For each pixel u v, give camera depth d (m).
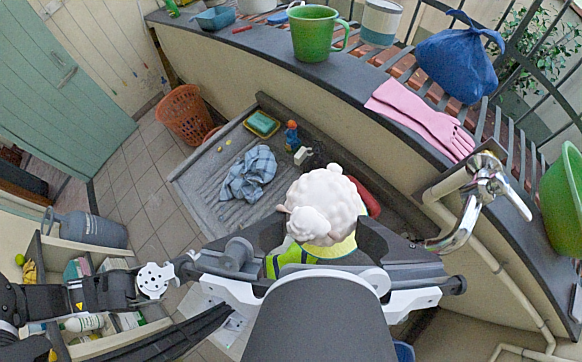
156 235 1.181
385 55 1.868
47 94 0.625
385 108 0.323
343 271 0.067
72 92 0.832
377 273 0.066
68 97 0.820
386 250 0.111
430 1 0.290
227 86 0.846
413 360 0.572
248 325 0.568
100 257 0.807
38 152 0.752
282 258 0.395
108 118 1.293
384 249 0.117
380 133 0.369
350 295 0.054
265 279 0.091
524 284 0.216
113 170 1.457
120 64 1.158
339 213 0.151
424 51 0.325
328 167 0.192
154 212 1.255
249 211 0.516
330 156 0.555
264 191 0.537
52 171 1.606
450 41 0.260
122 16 0.857
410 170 0.371
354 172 0.514
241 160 0.525
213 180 0.560
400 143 0.343
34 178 1.213
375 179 0.471
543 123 0.997
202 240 1.163
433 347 0.603
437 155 0.281
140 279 0.218
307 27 0.302
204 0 0.657
